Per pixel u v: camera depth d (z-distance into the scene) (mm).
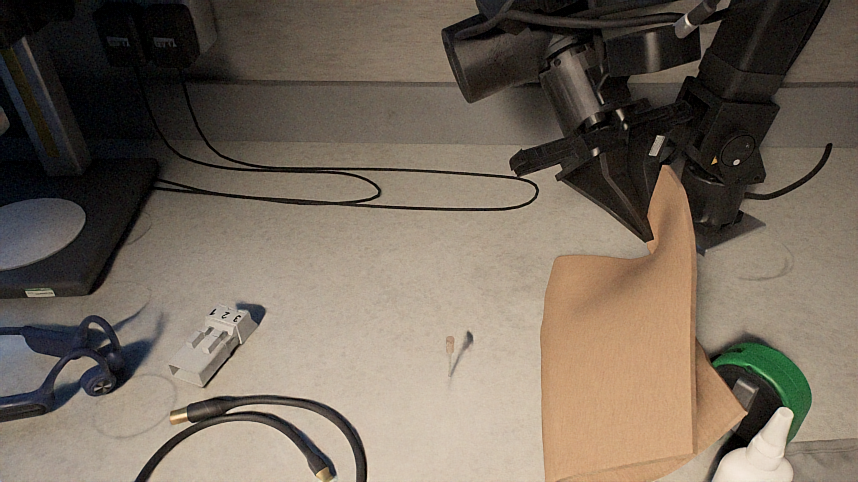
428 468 458
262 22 760
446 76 788
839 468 455
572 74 480
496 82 495
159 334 567
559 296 514
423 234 676
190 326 574
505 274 623
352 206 712
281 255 652
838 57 750
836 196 719
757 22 526
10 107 830
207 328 538
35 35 656
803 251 644
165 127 834
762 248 649
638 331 392
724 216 640
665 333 370
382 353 545
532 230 679
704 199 633
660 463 440
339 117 811
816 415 490
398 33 759
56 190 713
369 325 571
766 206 706
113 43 695
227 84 793
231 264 642
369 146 827
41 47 666
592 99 476
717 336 555
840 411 493
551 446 411
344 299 599
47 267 609
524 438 476
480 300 595
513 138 816
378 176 769
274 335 564
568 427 402
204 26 733
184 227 693
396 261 642
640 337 387
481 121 803
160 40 690
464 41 481
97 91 809
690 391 335
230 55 788
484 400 504
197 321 579
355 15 749
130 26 683
